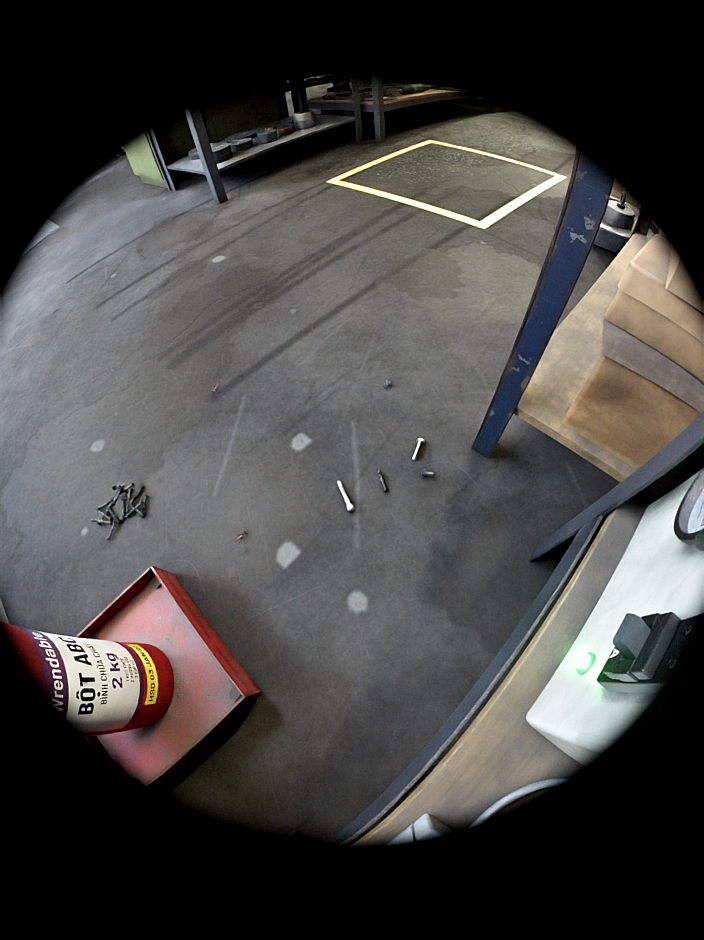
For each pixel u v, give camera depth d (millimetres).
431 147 1359
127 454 645
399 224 985
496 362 672
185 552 535
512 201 1027
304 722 406
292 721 407
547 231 917
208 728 379
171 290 925
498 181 1120
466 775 210
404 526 524
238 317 821
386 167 1249
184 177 1442
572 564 289
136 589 466
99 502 596
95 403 728
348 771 373
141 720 343
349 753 384
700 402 423
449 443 589
